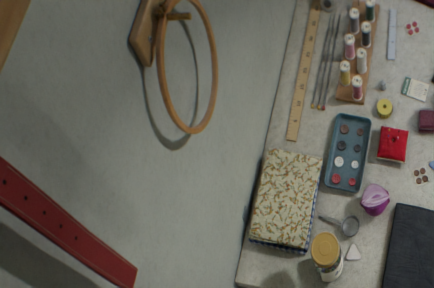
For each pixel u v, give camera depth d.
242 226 1.146
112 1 0.569
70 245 0.479
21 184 0.409
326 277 1.075
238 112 1.026
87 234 0.503
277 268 1.137
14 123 0.450
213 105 0.800
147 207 0.705
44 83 0.480
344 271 1.133
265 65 1.168
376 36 1.328
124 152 0.630
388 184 1.197
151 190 0.710
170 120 0.740
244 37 1.007
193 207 0.861
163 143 0.728
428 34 1.328
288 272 1.134
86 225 0.572
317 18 1.343
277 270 1.136
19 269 0.478
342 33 1.333
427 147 1.225
